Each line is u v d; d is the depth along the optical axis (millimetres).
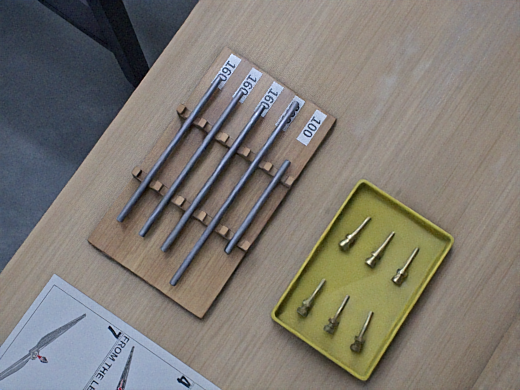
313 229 725
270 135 720
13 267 717
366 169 734
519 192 732
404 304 711
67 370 702
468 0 761
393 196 730
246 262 719
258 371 704
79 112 1614
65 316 710
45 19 1645
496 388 686
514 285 718
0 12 1647
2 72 1626
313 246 722
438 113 743
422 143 738
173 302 713
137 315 711
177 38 753
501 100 746
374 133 740
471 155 737
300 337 693
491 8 760
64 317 709
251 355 706
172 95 744
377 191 716
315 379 703
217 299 714
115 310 711
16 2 1650
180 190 721
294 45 753
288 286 701
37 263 717
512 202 730
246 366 704
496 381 687
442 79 748
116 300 713
